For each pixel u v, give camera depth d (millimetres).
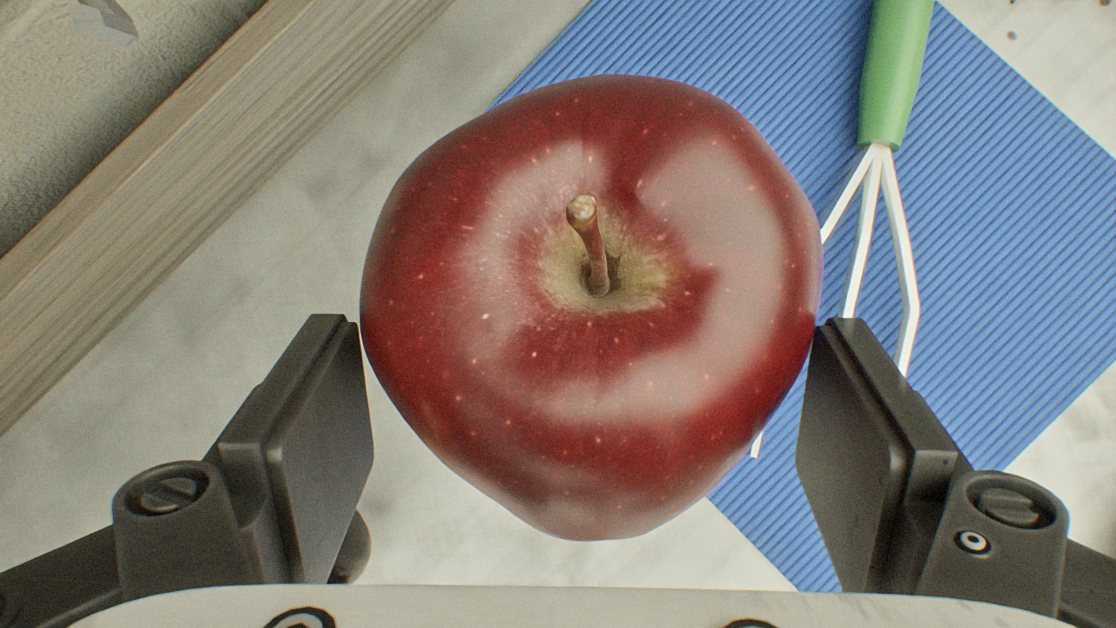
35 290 357
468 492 414
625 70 415
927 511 98
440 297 111
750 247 113
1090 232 391
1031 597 78
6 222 390
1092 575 88
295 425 105
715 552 401
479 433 112
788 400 398
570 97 120
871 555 105
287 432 102
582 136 116
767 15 411
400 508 416
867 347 120
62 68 342
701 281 113
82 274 374
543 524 122
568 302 117
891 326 396
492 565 410
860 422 110
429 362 112
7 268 347
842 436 117
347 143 431
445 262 111
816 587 391
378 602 69
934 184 398
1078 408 390
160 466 98
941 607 69
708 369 110
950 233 396
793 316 117
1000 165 396
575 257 123
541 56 420
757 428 121
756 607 68
